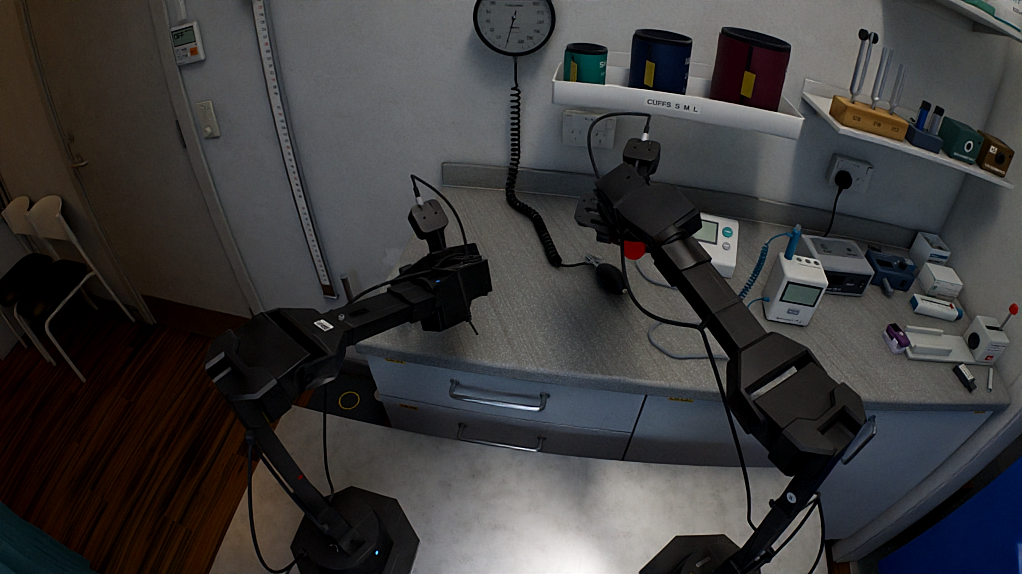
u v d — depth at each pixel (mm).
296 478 448
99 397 1610
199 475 1410
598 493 724
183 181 1326
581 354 753
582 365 736
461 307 586
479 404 857
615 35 866
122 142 1249
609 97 754
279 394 356
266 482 711
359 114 1083
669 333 786
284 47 978
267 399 346
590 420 831
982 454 673
